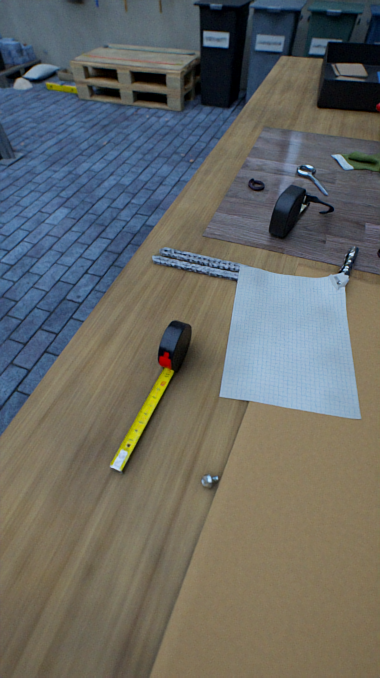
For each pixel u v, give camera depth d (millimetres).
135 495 259
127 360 340
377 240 464
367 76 944
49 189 2057
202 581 222
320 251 448
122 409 305
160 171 2186
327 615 212
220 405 307
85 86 3014
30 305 1419
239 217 501
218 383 322
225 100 2895
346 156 625
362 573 226
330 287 394
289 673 196
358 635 206
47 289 1481
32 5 3320
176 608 211
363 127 726
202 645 202
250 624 210
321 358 338
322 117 766
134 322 372
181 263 427
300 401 307
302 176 583
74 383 323
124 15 3121
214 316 376
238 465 271
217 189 557
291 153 643
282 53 2500
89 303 1423
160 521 248
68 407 307
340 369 329
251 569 228
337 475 266
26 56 3516
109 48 3149
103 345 352
